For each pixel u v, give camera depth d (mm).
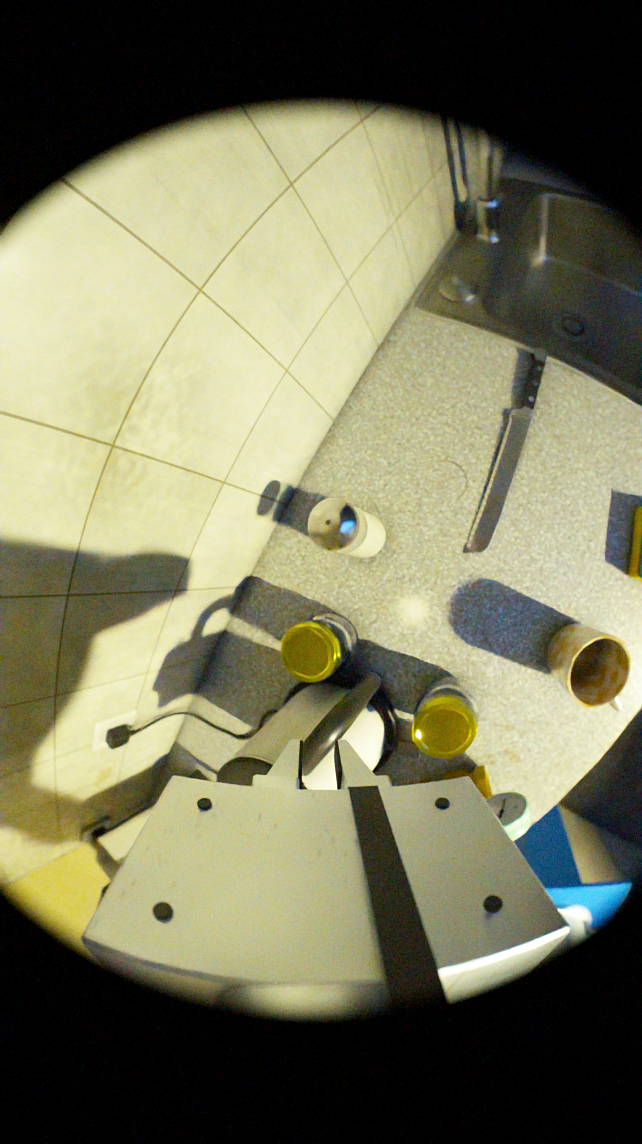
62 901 308
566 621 325
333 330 339
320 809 103
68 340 139
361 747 325
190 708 576
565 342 438
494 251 343
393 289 368
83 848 456
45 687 256
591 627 280
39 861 332
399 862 70
